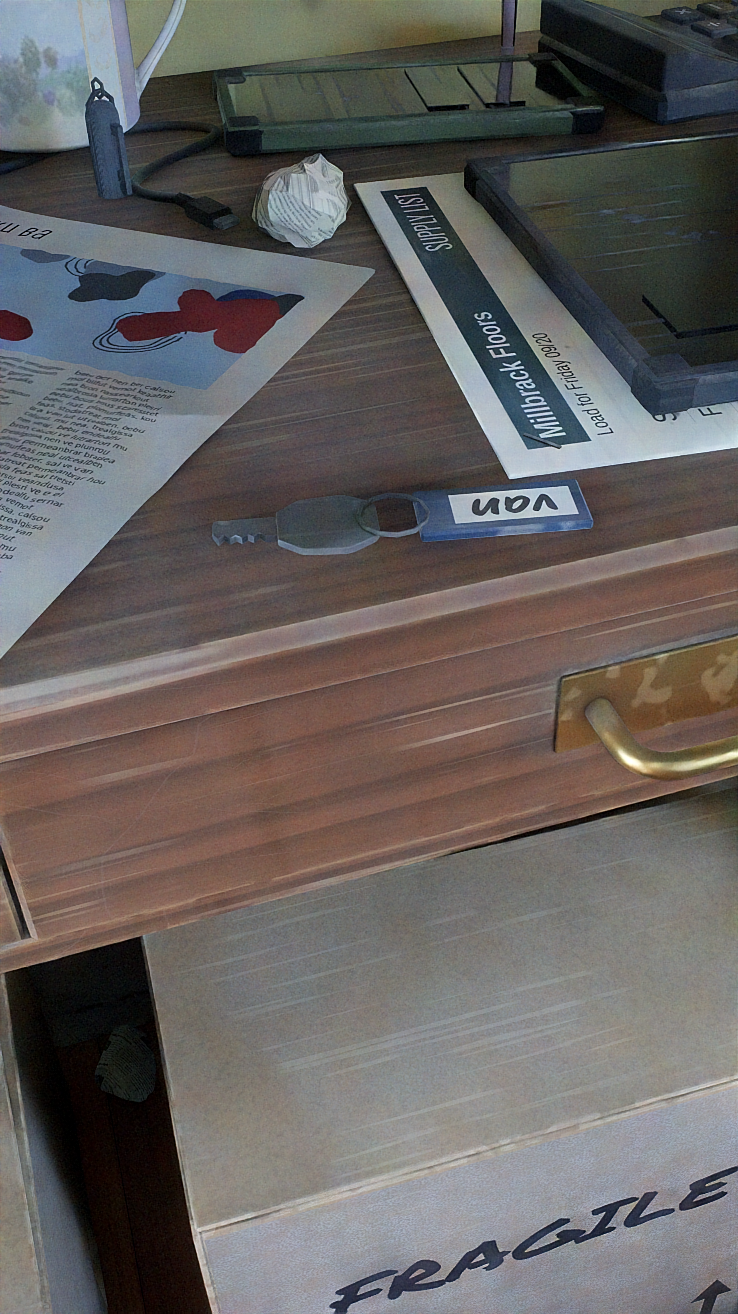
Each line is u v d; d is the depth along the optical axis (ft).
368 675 1.014
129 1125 3.266
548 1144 2.052
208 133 1.816
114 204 1.624
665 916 2.259
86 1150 3.218
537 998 2.155
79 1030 3.442
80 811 1.092
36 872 1.122
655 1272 2.532
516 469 1.119
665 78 1.729
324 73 1.872
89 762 1.060
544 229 1.421
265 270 1.455
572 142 1.747
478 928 2.237
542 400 1.209
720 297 1.272
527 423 1.178
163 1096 3.326
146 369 1.284
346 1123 2.014
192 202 1.567
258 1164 1.971
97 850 1.128
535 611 1.026
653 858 2.335
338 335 1.333
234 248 1.504
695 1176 2.290
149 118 1.873
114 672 0.943
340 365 1.283
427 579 1.011
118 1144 3.228
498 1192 2.113
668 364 1.168
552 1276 2.401
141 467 1.138
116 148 1.599
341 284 1.422
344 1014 2.131
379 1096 2.043
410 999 2.150
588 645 1.158
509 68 1.887
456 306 1.365
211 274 1.451
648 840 2.359
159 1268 2.990
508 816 1.300
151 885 1.179
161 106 1.913
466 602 1.002
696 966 2.198
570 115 1.747
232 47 2.112
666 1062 2.087
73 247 1.520
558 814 1.324
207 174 1.694
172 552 1.048
